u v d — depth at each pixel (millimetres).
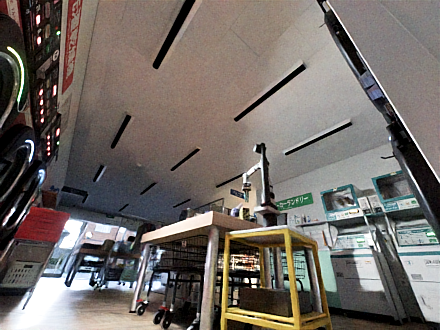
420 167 489
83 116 3218
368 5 608
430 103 388
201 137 3539
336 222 3254
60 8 1177
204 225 1380
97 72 2484
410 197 2522
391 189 3003
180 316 1916
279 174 4616
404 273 2609
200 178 5038
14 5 848
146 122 3264
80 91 2699
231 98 2730
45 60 1294
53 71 1485
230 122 3155
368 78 660
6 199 1589
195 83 2548
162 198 6547
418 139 381
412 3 558
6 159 1263
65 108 2382
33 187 2327
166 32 2003
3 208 1715
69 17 1421
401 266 2656
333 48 2077
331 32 954
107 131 3533
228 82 2509
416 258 2170
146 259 2194
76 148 4094
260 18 1874
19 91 1042
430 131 371
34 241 2084
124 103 2920
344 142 3444
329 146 3568
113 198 6823
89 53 2271
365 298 2376
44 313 1700
